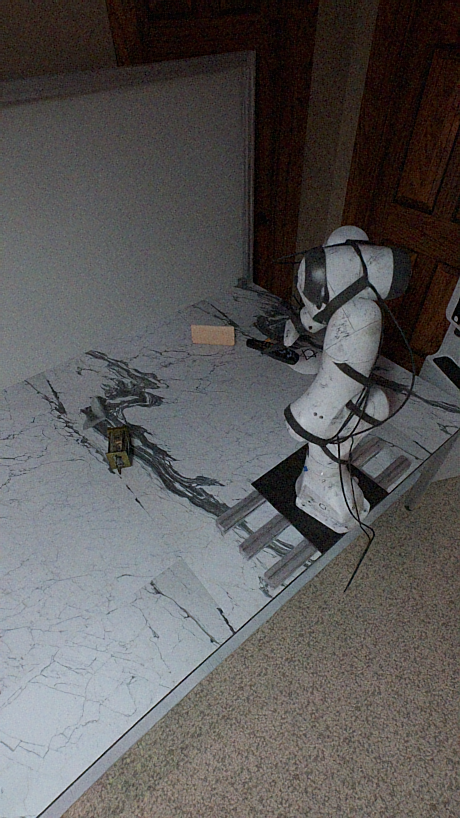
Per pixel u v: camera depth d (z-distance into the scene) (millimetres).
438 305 2148
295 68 1694
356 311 743
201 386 1606
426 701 1452
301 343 1779
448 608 1662
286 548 1134
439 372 1716
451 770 1330
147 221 1618
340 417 907
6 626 1014
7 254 1363
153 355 1751
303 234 2302
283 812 1272
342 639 1595
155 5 1386
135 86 1326
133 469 1337
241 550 1102
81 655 964
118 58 1302
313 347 1757
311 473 1095
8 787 813
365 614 1655
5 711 895
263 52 1684
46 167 1294
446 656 1545
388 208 2121
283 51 1699
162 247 1729
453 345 1751
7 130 1183
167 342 1813
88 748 847
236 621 1006
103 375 1670
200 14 1475
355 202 2125
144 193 1545
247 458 1355
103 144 1360
